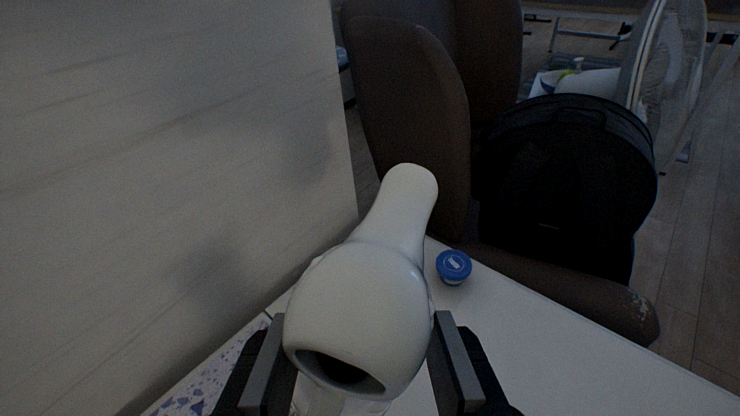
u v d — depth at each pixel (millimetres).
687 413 351
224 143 374
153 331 397
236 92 362
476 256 736
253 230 455
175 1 290
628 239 670
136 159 313
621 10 1565
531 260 716
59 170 273
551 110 594
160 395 441
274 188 455
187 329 434
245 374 89
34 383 320
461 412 79
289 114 427
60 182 277
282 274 536
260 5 346
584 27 4139
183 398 394
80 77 261
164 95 311
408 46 531
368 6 610
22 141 250
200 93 334
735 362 1071
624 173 575
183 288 406
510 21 968
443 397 92
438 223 745
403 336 81
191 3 299
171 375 443
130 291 357
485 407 75
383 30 557
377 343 79
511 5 949
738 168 1826
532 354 408
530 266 702
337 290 82
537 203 700
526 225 757
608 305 642
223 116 362
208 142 360
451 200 675
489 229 823
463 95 544
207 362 426
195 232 389
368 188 1897
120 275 343
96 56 264
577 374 388
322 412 102
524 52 3551
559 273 686
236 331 505
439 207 712
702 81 2714
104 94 277
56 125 261
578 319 439
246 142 395
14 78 235
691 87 699
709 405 356
